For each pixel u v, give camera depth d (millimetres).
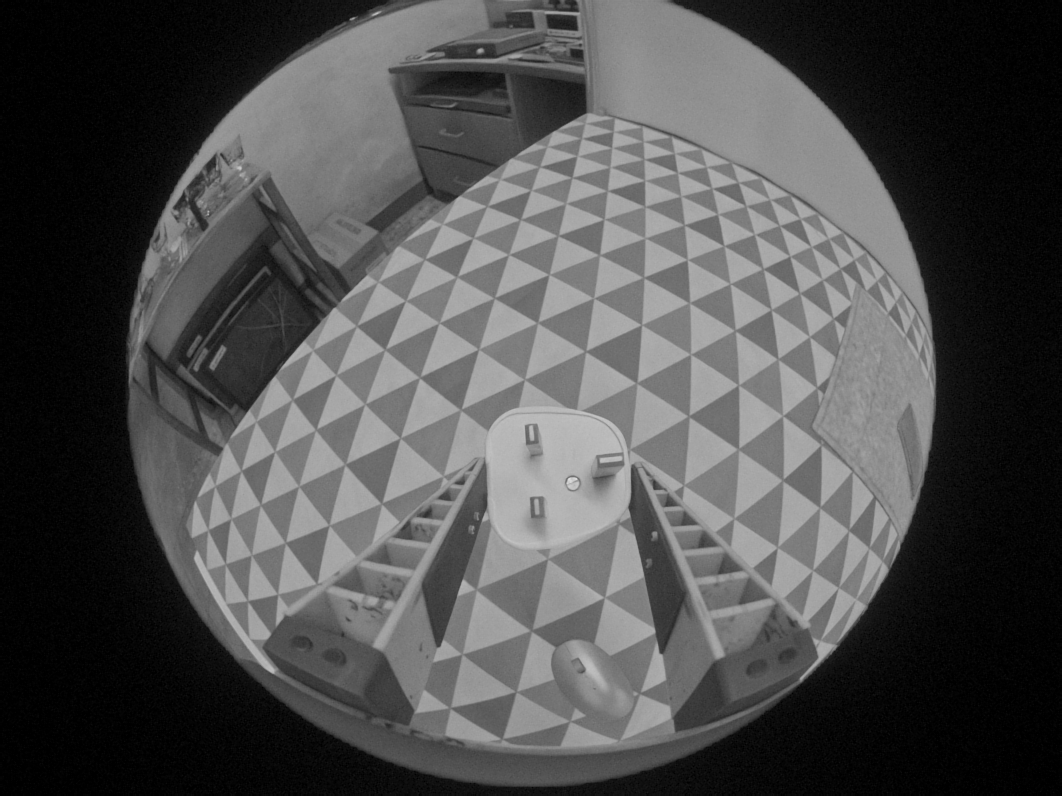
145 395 608
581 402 401
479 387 420
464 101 1015
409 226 1605
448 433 400
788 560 298
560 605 315
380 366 445
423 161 1454
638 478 125
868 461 318
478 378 425
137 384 556
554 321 447
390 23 812
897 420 328
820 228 492
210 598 899
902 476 291
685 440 371
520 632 306
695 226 499
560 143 624
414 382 431
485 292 476
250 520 370
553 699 269
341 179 1267
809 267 454
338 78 902
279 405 438
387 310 482
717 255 472
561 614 311
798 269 454
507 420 142
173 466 1199
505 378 421
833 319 412
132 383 516
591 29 470
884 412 339
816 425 352
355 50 835
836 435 342
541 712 262
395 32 885
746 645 57
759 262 463
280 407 437
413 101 1134
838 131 306
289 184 1080
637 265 473
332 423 419
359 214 1453
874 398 350
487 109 999
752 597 63
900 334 382
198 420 987
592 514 128
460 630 310
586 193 546
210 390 1080
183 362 972
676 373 404
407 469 387
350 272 1198
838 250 468
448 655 298
